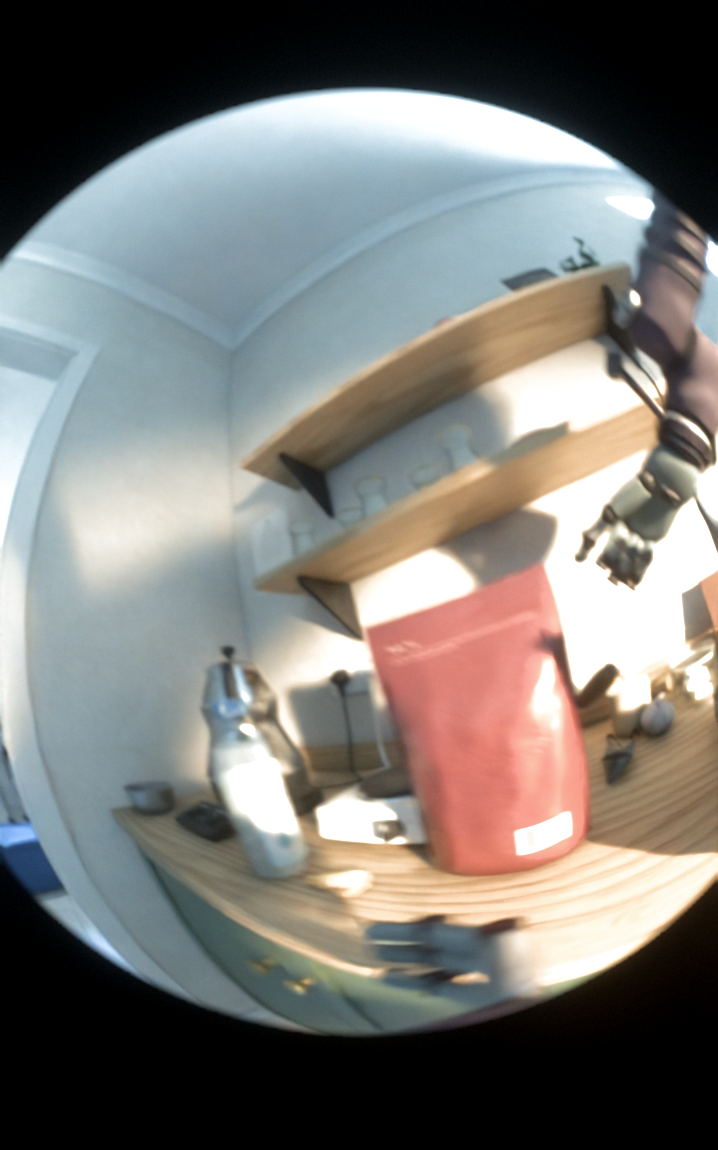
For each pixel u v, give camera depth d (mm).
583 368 507
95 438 641
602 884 88
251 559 937
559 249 520
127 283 741
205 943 234
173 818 370
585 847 142
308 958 124
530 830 161
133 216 437
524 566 550
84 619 517
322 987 103
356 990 94
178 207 515
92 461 625
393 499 714
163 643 675
